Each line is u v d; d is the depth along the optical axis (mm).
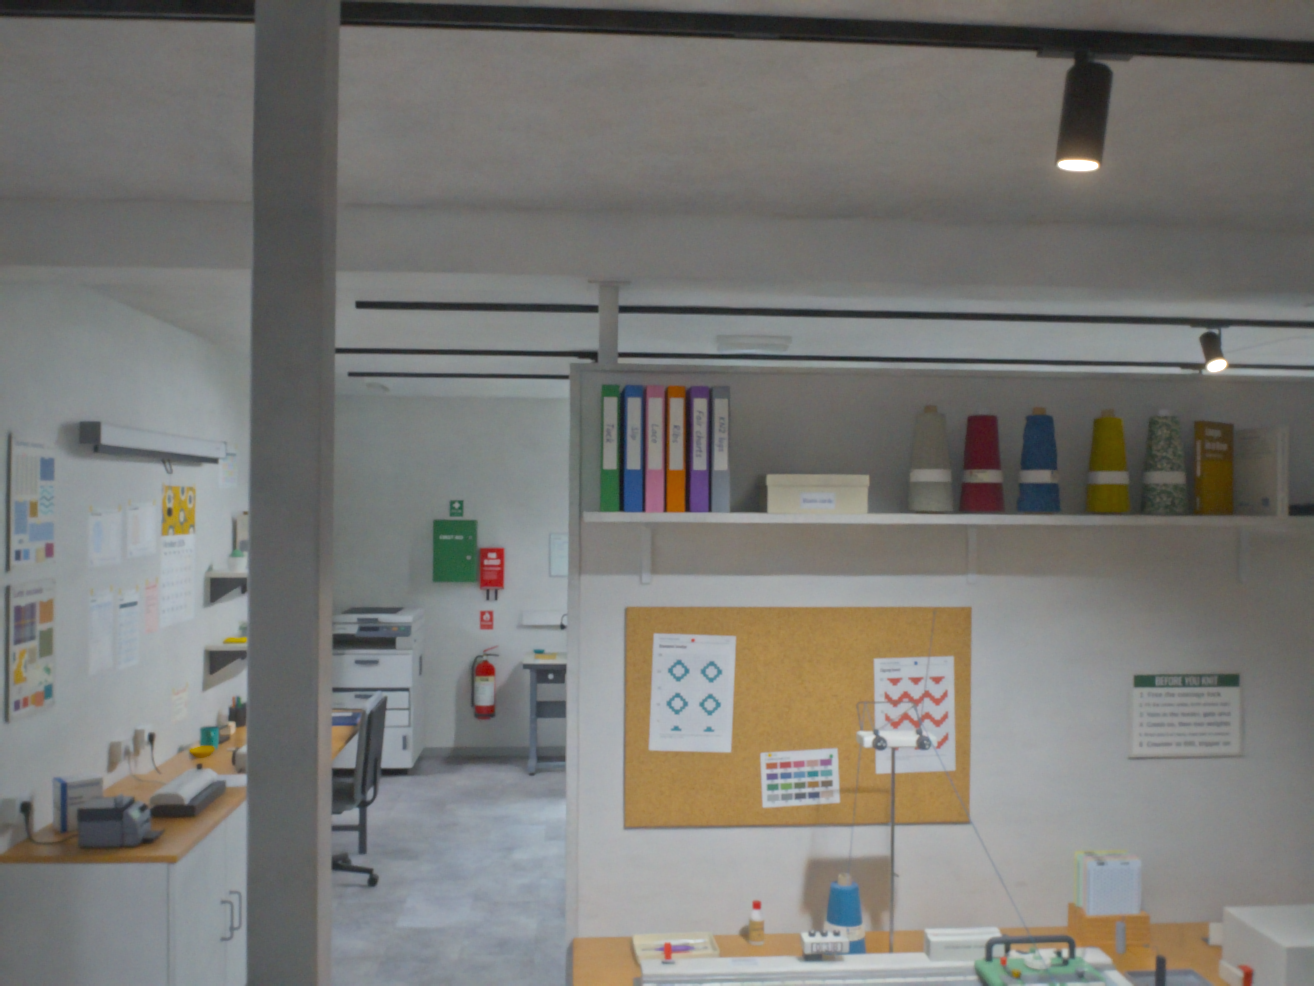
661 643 2863
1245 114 2075
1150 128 2163
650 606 2874
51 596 3637
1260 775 2986
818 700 2891
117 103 2064
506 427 8088
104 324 4065
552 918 4946
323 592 795
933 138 2242
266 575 777
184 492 4923
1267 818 2987
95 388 3994
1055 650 2948
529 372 6475
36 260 2714
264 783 776
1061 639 2949
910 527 2923
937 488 2749
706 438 2653
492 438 8080
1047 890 2943
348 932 4758
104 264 2725
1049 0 1614
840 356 5616
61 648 3740
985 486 2778
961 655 2918
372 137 2262
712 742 2871
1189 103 2023
